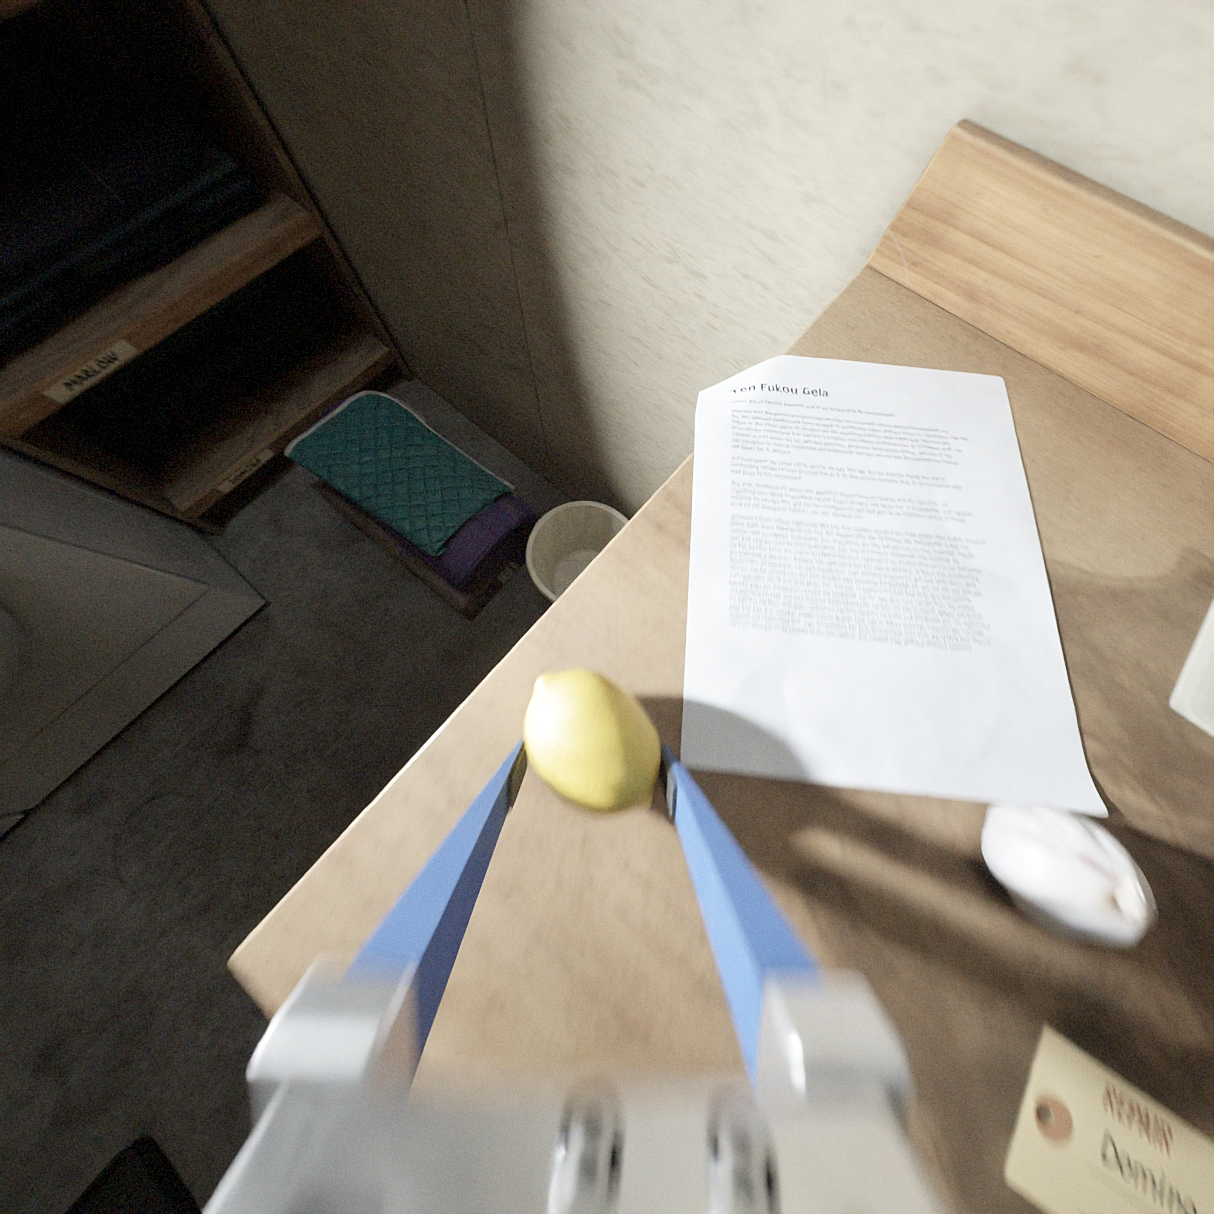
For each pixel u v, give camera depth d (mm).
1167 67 171
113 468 873
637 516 222
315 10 445
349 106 523
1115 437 242
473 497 836
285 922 168
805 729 192
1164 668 205
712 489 227
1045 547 222
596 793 139
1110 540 224
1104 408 248
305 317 1027
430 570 945
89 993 797
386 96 469
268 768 914
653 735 155
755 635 204
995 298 246
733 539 218
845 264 297
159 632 829
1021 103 200
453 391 1084
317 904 170
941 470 232
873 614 208
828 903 174
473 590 944
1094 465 237
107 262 697
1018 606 210
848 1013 61
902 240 255
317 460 841
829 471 231
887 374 251
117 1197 717
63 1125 743
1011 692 198
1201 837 184
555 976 165
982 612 209
